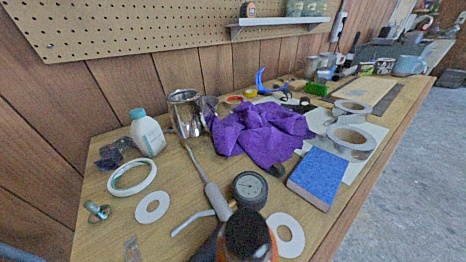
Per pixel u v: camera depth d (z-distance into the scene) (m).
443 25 2.787
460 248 0.866
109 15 0.374
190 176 0.329
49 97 0.389
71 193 0.516
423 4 2.197
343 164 0.301
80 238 0.238
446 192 1.146
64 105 0.412
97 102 0.453
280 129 0.456
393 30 1.514
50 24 0.327
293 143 0.386
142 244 0.227
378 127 0.442
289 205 0.265
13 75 0.341
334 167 0.296
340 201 0.266
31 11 0.306
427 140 1.643
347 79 0.834
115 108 0.488
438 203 1.082
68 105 0.417
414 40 1.195
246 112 0.463
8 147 0.383
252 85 0.833
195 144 0.421
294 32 0.818
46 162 0.441
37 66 0.356
